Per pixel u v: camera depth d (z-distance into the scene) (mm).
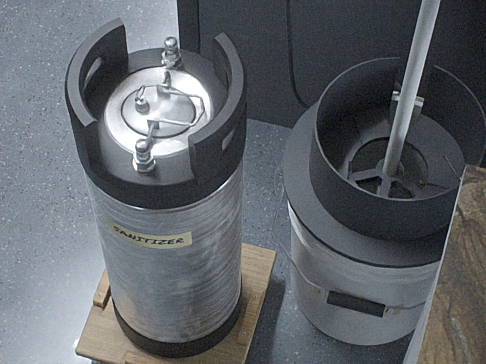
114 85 1369
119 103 1356
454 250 1045
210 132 1246
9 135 2123
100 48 1327
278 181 2045
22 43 2234
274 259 1874
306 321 1902
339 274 1631
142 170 1306
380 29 1772
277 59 1926
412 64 1369
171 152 1317
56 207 2038
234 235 1530
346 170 1610
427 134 1634
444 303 1019
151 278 1528
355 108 1653
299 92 1991
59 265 1978
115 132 1335
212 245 1479
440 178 1596
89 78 1357
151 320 1665
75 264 1977
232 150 1313
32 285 1960
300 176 1608
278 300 1924
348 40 1821
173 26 2238
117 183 1316
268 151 2079
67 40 2232
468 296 1021
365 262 1538
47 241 2003
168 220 1374
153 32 2233
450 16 1694
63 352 1893
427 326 1008
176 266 1490
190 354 1772
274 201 2024
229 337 1804
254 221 2005
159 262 1479
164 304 1600
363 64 1563
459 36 1727
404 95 1429
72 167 2080
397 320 1776
